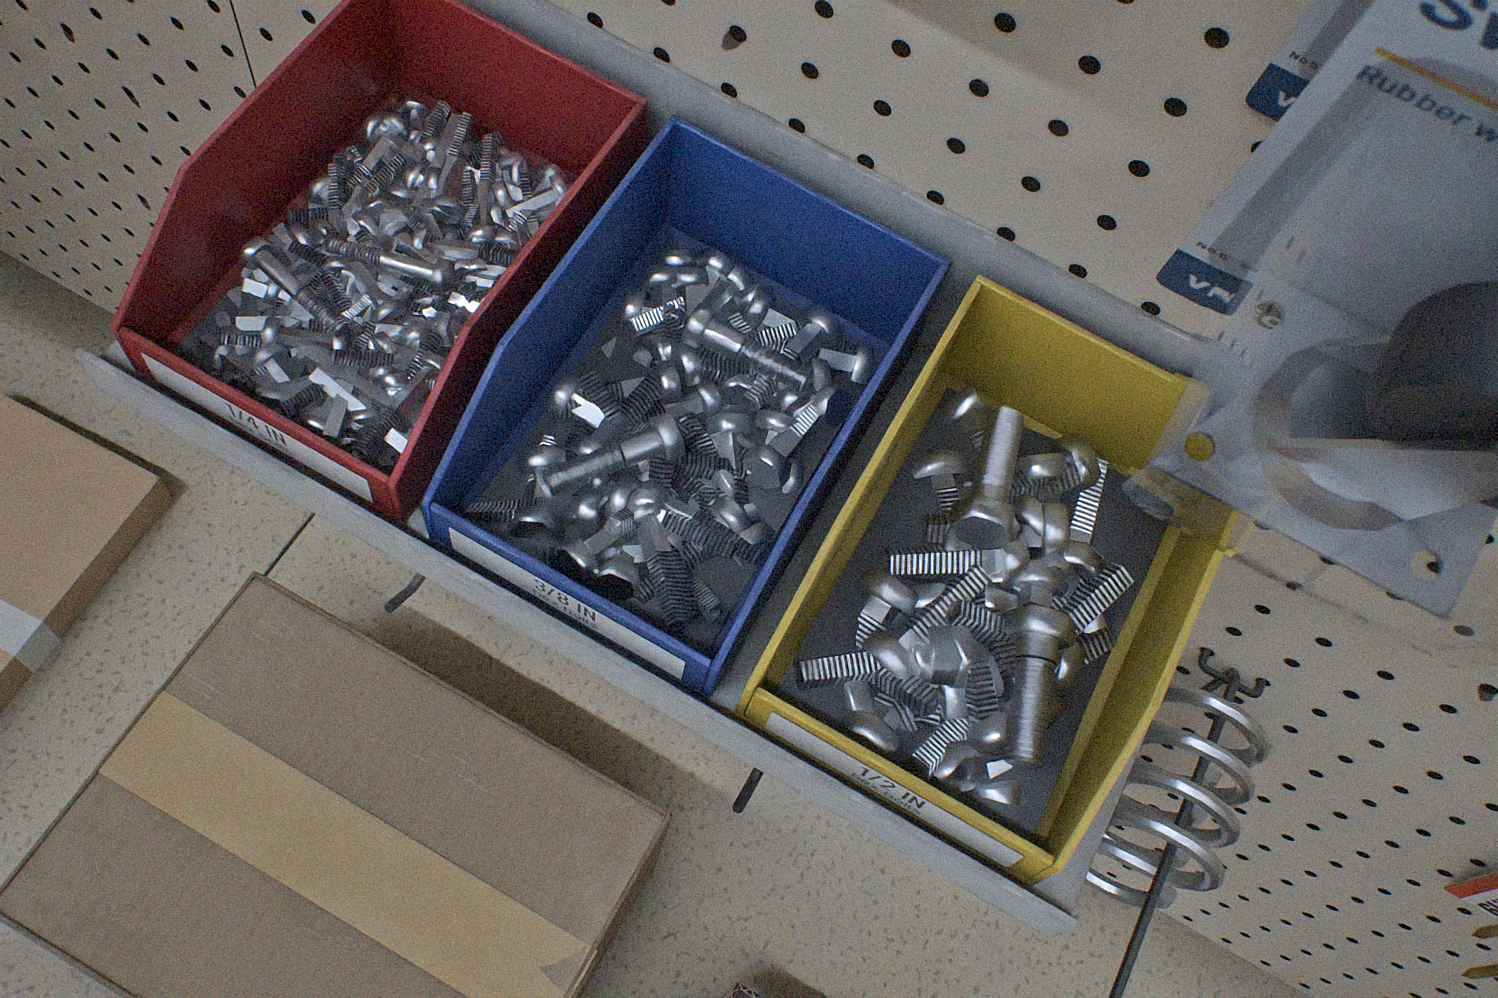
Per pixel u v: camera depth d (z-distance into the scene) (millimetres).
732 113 454
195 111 648
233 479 901
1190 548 447
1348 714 568
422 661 865
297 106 463
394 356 457
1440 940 694
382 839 691
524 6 464
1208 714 637
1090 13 359
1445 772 567
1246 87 354
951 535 451
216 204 449
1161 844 773
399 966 668
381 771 706
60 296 942
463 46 481
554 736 856
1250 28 340
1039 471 463
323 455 431
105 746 820
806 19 410
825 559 403
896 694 433
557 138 497
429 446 433
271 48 571
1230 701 566
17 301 936
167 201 427
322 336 460
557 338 456
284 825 688
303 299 452
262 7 550
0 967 764
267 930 667
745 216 478
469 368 430
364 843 689
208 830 683
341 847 687
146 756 694
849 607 448
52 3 633
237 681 716
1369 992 793
